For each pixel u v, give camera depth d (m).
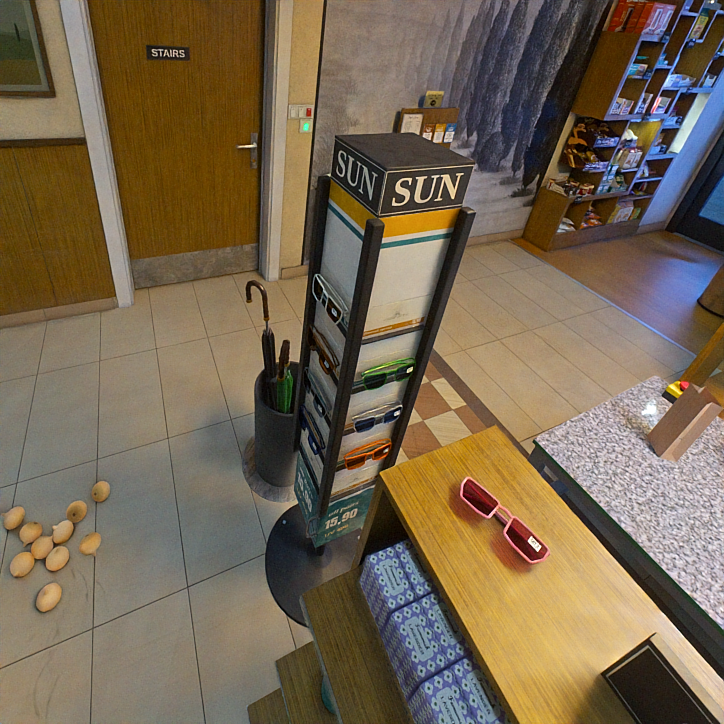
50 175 2.159
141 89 2.275
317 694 0.897
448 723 0.578
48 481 1.732
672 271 3.735
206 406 2.113
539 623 0.544
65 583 1.440
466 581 0.579
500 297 3.166
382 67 2.604
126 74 2.211
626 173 3.897
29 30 1.836
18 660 1.269
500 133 3.291
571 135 3.551
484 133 3.224
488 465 0.735
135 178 2.500
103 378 2.214
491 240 3.926
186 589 1.452
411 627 0.666
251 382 2.270
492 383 2.398
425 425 2.115
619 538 1.099
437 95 2.777
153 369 2.295
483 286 3.280
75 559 1.503
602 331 2.899
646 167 3.947
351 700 0.675
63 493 1.696
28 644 1.300
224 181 2.736
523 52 2.982
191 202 2.718
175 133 2.461
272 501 1.733
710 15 3.180
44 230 2.284
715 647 1.423
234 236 2.977
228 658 1.307
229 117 2.539
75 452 1.850
